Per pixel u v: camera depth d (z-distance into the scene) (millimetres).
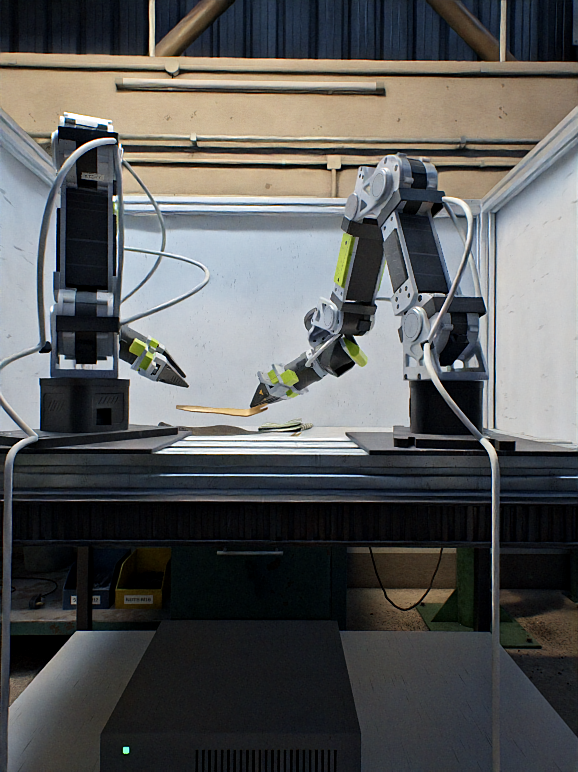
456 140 2318
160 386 1508
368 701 1132
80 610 1453
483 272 1467
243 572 1611
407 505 524
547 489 568
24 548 2040
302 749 831
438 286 694
